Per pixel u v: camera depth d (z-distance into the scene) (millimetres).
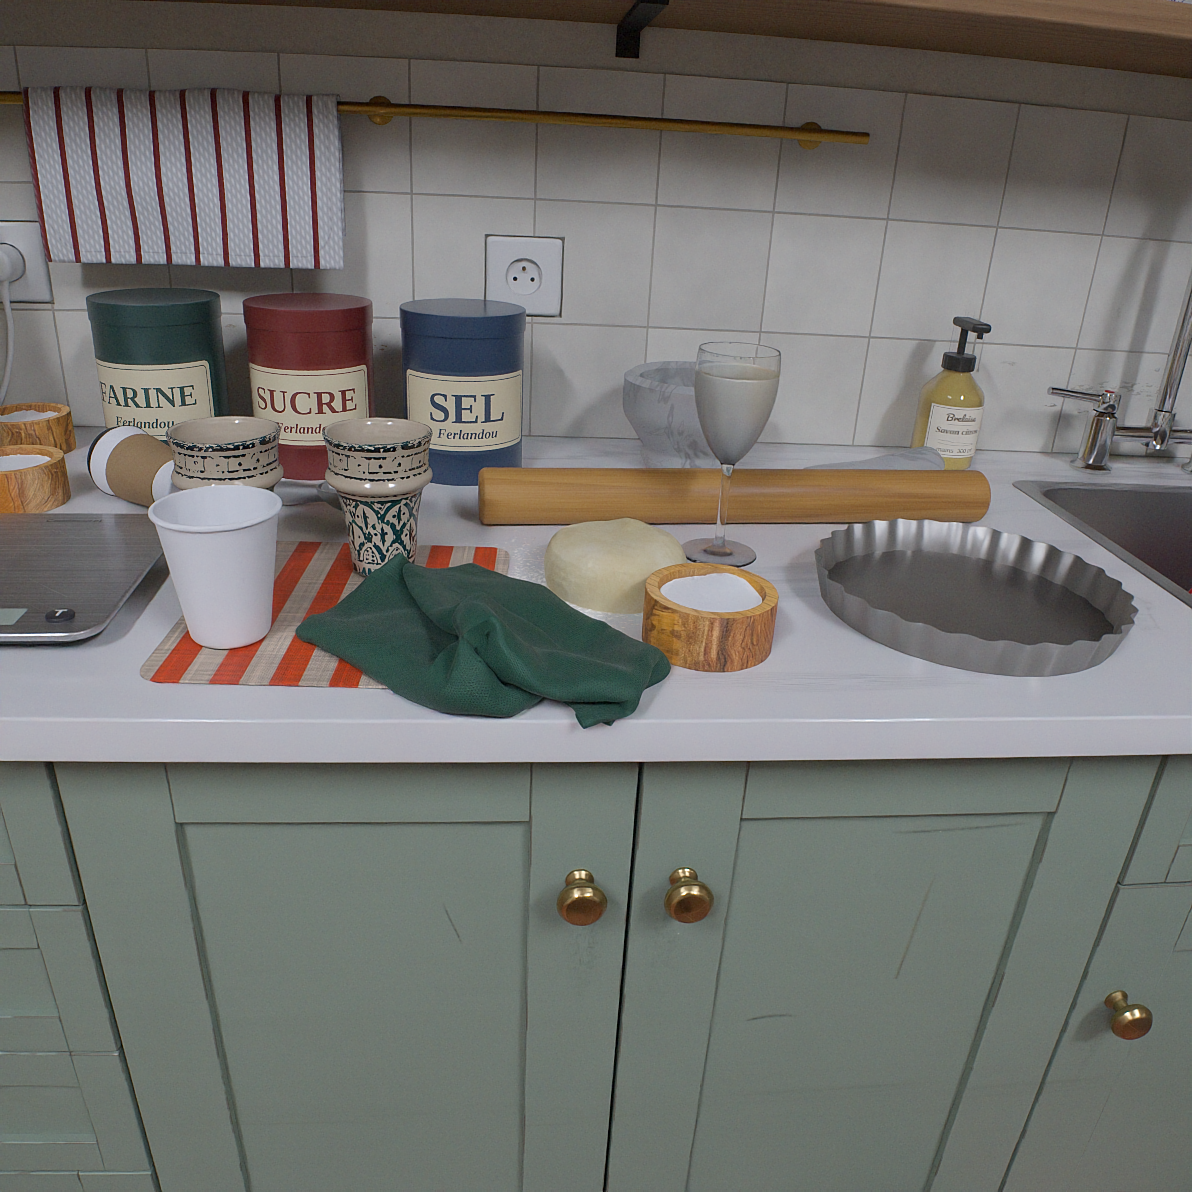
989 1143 830
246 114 902
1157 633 712
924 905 710
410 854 649
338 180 936
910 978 742
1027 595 760
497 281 1036
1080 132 1022
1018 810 669
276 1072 727
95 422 1064
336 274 1021
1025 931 720
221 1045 710
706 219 1030
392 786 615
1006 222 1057
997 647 626
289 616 659
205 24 916
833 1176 842
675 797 637
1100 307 1107
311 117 911
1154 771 666
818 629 689
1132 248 1080
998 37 852
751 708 584
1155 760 661
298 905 659
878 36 907
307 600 683
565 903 629
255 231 947
